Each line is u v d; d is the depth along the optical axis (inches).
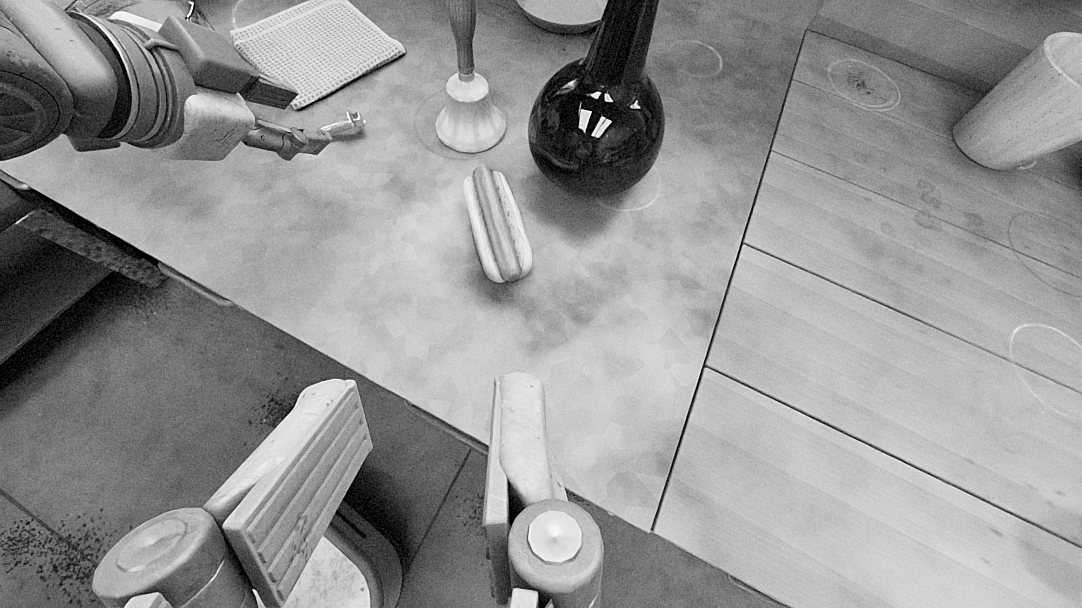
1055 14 16.51
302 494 3.01
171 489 40.33
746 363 13.28
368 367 12.51
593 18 20.16
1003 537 11.47
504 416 3.28
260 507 2.59
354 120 15.72
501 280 12.86
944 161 17.78
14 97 5.86
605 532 41.04
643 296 14.07
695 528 11.17
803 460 12.08
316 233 14.38
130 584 2.05
